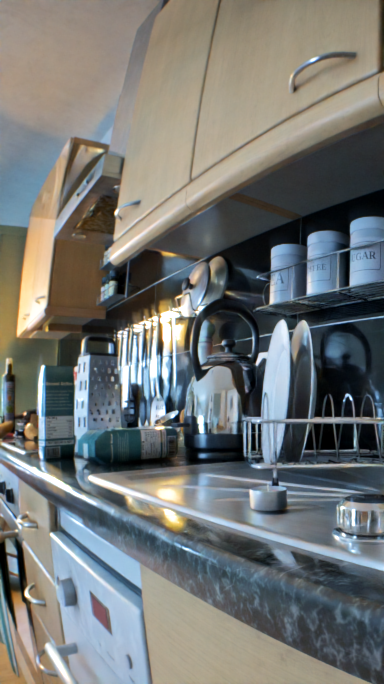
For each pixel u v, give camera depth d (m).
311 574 0.283
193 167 0.850
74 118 1.869
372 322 0.982
